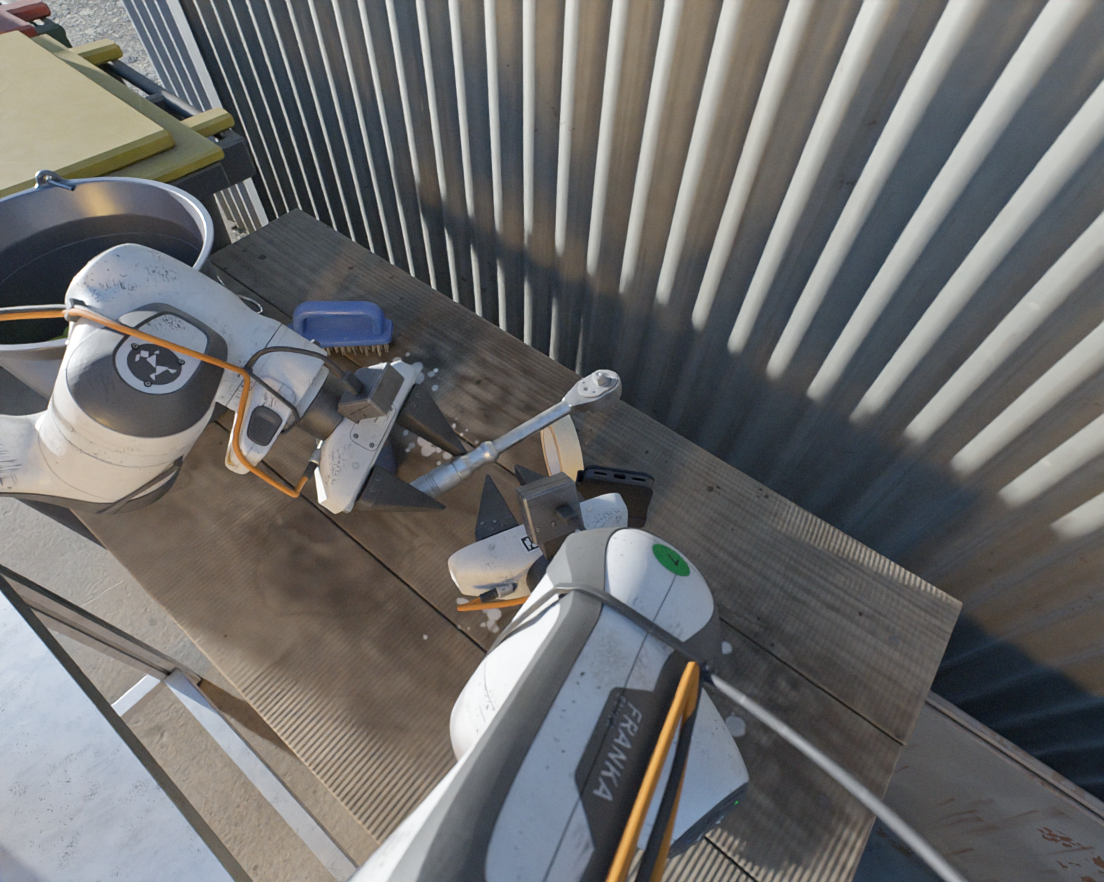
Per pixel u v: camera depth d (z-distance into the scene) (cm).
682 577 30.0
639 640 25.8
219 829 127.7
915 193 70.6
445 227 132.1
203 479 78.4
